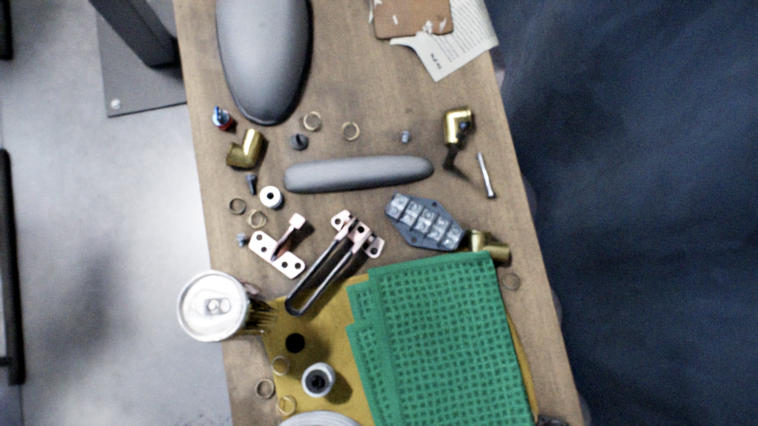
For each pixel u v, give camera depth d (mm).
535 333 584
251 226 607
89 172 1428
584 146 960
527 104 1053
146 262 1383
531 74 989
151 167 1430
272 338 581
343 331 583
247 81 587
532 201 1410
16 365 1310
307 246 602
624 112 805
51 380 1329
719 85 577
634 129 780
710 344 651
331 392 572
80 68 1484
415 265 590
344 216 604
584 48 800
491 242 583
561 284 1156
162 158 1435
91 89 1472
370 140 625
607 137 871
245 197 613
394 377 565
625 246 807
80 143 1443
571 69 859
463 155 622
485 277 581
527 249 601
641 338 824
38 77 1479
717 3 570
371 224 607
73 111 1461
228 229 606
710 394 649
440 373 566
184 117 1456
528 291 592
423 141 625
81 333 1350
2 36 1470
